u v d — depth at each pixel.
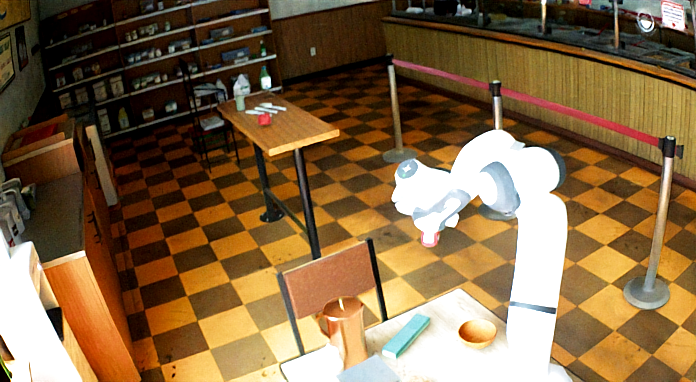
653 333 2.408
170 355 2.829
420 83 7.059
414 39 6.875
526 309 1.145
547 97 5.038
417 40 6.821
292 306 2.011
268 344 2.863
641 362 2.244
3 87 3.234
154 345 2.918
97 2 6.098
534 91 5.180
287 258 3.668
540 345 1.135
